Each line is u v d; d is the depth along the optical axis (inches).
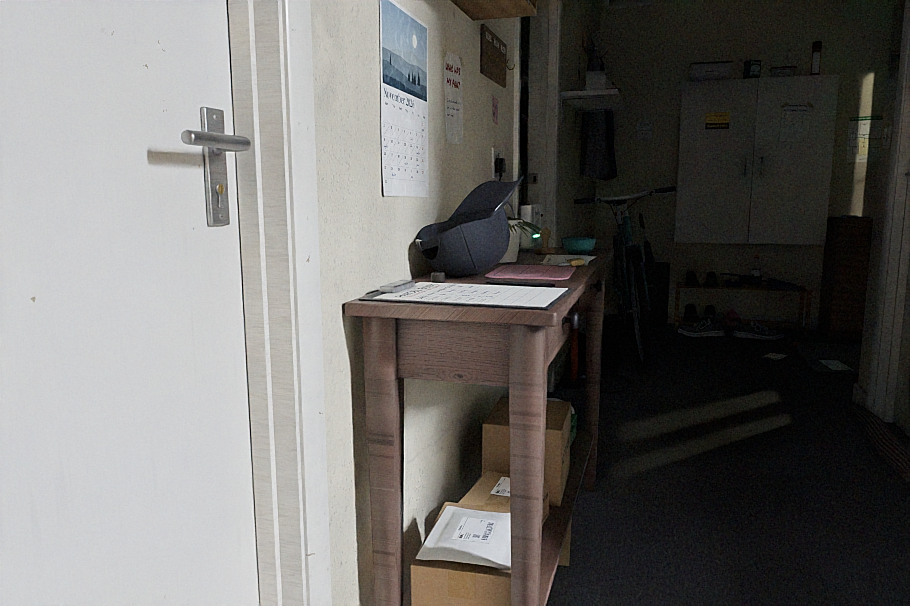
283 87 36.17
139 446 31.03
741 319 185.72
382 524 46.64
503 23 82.58
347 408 45.37
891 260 110.53
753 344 172.31
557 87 122.96
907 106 106.64
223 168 35.60
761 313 193.19
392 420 45.05
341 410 44.51
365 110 46.05
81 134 27.22
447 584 47.23
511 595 44.63
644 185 197.21
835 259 173.63
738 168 181.30
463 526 51.80
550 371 131.33
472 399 76.24
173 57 32.06
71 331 27.16
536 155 125.57
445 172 63.36
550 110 123.58
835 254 173.93
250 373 38.78
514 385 42.12
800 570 69.60
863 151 179.59
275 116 36.35
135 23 29.70
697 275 196.71
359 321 46.59
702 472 93.96
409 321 44.23
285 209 37.04
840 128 180.40
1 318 24.25
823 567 70.13
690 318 187.14
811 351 163.20
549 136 124.35
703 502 84.90
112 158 28.79
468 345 43.28
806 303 180.50
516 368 41.91
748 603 64.06
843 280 173.60
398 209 52.55
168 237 32.26
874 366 114.23
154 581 32.36
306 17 36.99
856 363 151.68
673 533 77.23
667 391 132.11
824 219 177.12
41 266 25.72
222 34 35.48
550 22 121.24
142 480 31.31
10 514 24.92
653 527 78.63
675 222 188.84
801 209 178.35
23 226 24.93
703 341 175.99
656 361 155.47
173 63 32.08
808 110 174.32
